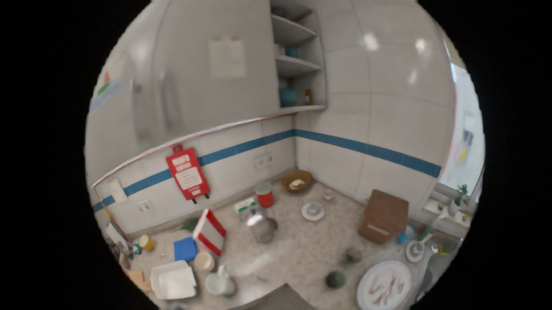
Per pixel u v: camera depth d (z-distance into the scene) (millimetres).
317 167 846
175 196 473
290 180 901
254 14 219
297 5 315
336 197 696
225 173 663
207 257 327
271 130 794
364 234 388
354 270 262
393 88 310
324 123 681
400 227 234
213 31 182
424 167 269
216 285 214
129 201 233
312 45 501
